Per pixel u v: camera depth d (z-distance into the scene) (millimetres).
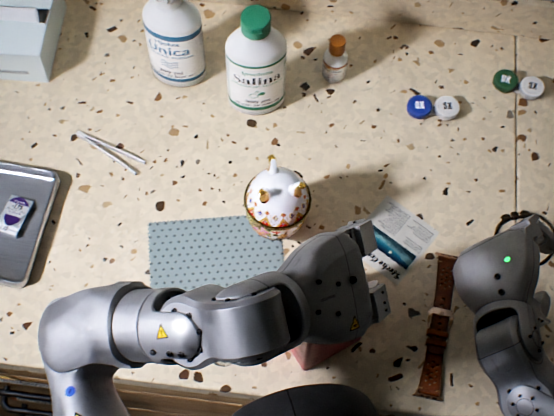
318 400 572
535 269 868
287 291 680
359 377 1011
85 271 1061
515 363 804
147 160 1126
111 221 1089
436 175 1124
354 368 1015
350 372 1013
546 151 1142
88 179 1113
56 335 740
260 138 1142
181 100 1165
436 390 1002
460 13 1190
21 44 1127
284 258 1072
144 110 1158
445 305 1041
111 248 1074
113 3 1231
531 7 1161
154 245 1076
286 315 685
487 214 1102
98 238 1079
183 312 665
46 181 1107
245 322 629
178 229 1086
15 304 1041
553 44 1214
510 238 882
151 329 676
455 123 1157
